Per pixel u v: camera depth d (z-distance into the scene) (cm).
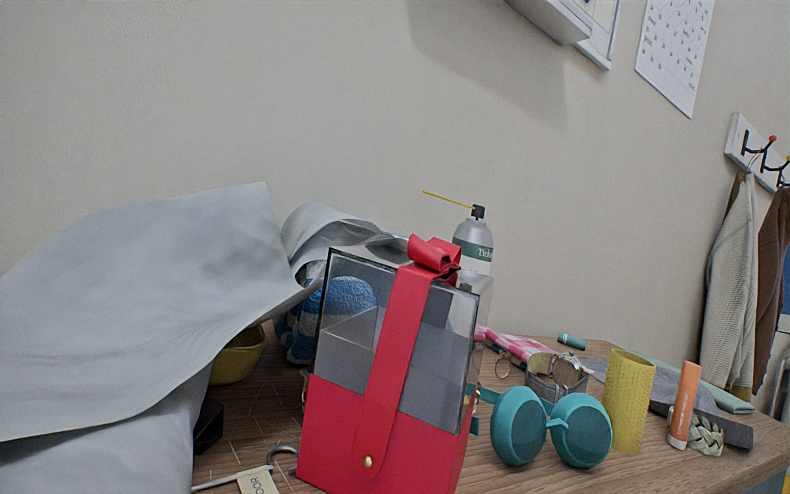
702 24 88.1
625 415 33.4
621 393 33.7
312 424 20.4
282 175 42.5
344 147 45.9
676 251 97.5
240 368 27.1
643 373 33.1
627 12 72.6
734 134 102.9
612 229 80.0
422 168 52.3
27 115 31.2
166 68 35.6
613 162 76.8
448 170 54.8
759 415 57.1
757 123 114.8
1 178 30.9
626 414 33.5
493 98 57.5
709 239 107.6
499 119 58.7
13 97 30.7
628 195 81.5
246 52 38.9
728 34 96.5
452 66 52.7
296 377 31.3
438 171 53.8
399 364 18.8
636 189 83.0
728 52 97.9
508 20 57.0
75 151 33.0
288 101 41.8
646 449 35.6
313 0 41.7
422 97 50.8
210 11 36.8
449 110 53.4
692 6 84.6
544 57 62.1
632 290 88.0
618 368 34.1
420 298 18.5
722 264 103.8
